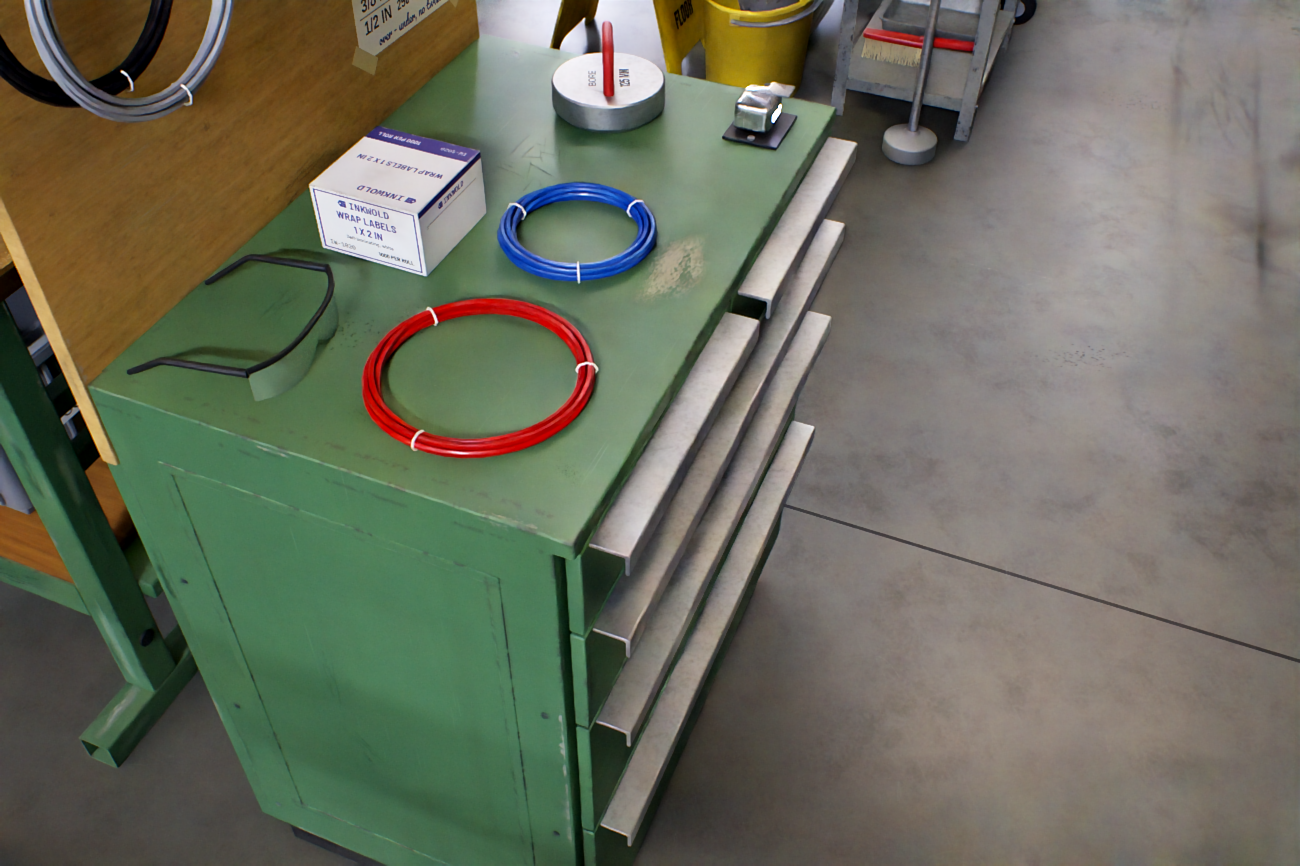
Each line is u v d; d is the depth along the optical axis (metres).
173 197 1.035
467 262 1.121
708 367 1.055
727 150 1.268
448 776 1.225
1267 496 2.010
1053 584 1.871
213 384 0.996
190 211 1.060
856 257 2.485
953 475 2.038
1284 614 1.833
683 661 1.360
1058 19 3.288
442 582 0.979
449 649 1.048
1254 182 2.707
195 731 1.668
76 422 1.630
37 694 1.708
